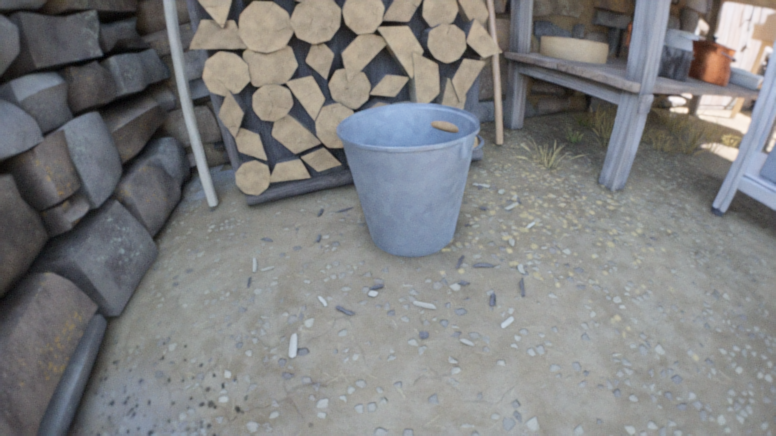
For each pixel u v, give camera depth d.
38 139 0.331
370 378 0.405
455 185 0.516
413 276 0.565
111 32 0.559
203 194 0.923
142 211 0.667
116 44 0.606
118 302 0.501
